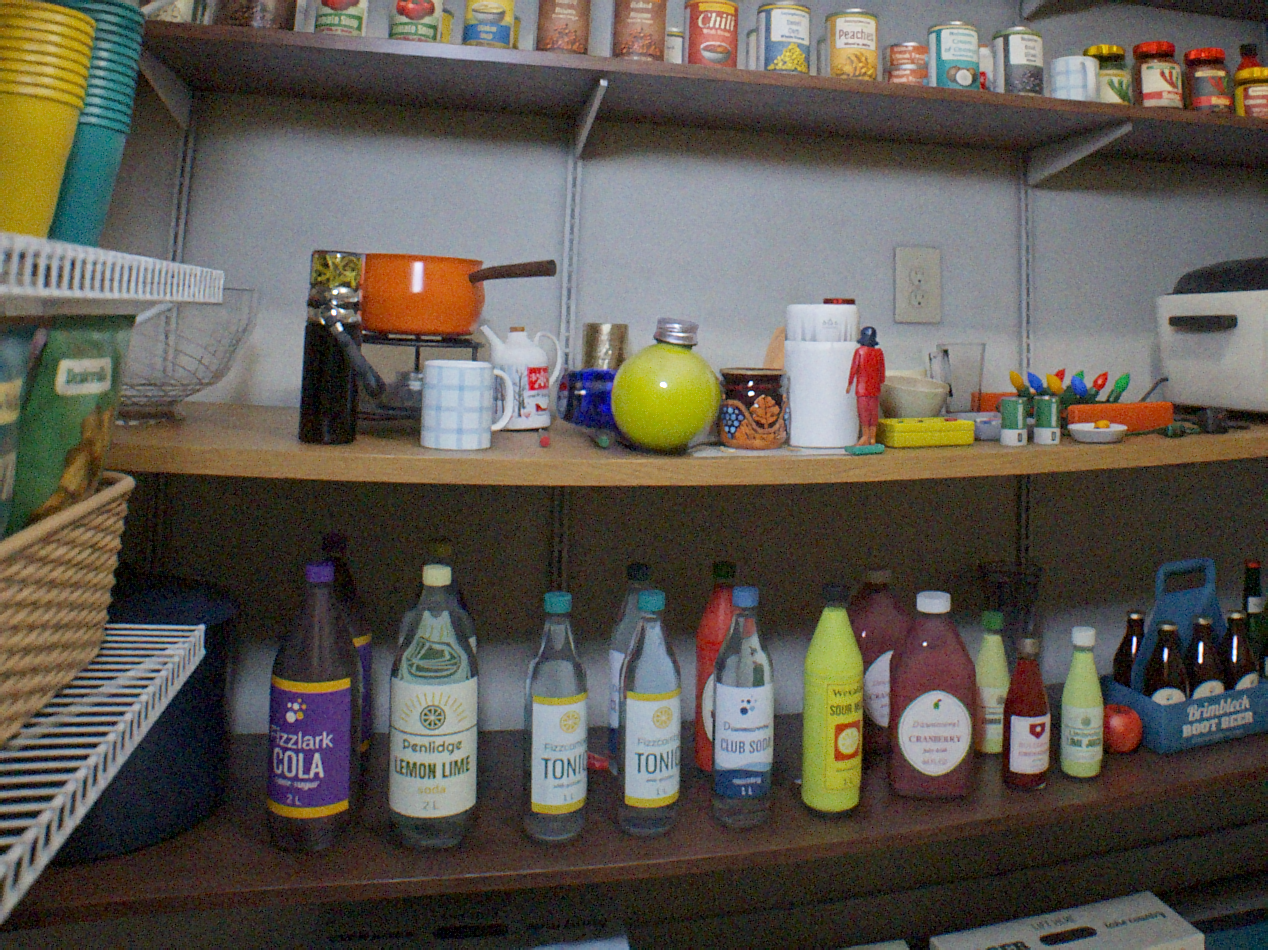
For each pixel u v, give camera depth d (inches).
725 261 66.38
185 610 44.35
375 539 57.52
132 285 26.75
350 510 57.44
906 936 60.76
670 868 42.75
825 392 49.35
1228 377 61.26
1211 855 67.54
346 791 42.28
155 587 46.54
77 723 39.65
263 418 50.33
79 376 27.77
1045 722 50.84
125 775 40.15
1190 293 66.05
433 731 42.85
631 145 66.05
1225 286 62.59
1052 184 73.93
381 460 40.74
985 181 72.47
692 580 62.12
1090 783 50.71
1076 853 65.42
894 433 49.89
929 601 52.06
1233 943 59.73
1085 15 77.33
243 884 38.31
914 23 73.13
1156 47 64.43
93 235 33.29
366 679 49.27
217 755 44.33
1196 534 72.30
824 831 45.89
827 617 49.98
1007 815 47.40
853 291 68.37
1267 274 60.08
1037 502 69.28
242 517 55.66
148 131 57.97
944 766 49.45
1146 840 66.97
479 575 58.76
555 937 46.08
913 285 69.34
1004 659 56.19
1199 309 64.19
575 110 62.02
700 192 66.74
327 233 59.95
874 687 56.18
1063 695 52.84
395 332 48.40
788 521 64.42
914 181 70.97
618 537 61.41
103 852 39.21
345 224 60.34
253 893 38.04
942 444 50.52
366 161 61.34
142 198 57.23
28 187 28.15
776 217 67.83
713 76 53.44
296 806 41.02
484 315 61.68
